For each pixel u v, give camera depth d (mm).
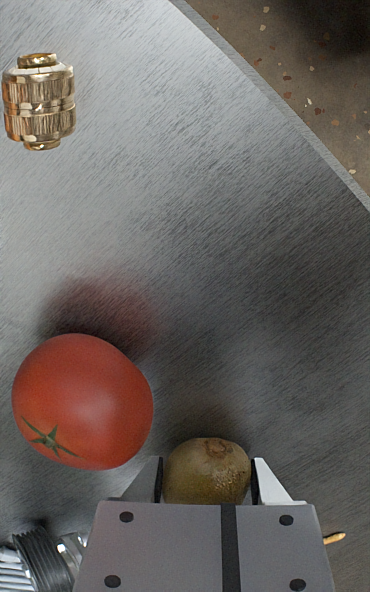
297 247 224
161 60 180
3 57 176
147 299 235
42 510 326
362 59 925
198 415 277
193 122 193
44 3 166
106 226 215
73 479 306
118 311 238
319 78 946
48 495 316
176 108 190
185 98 188
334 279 234
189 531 194
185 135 196
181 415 276
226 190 209
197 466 256
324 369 263
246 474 262
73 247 220
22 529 342
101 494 315
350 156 1033
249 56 921
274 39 904
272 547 183
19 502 321
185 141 197
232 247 223
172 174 204
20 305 235
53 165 200
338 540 367
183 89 187
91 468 213
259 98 189
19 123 165
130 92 186
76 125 192
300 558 176
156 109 190
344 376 267
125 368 219
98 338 230
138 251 222
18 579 339
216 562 175
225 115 192
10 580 338
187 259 225
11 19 168
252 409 276
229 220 216
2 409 271
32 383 203
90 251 221
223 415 278
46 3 166
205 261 226
